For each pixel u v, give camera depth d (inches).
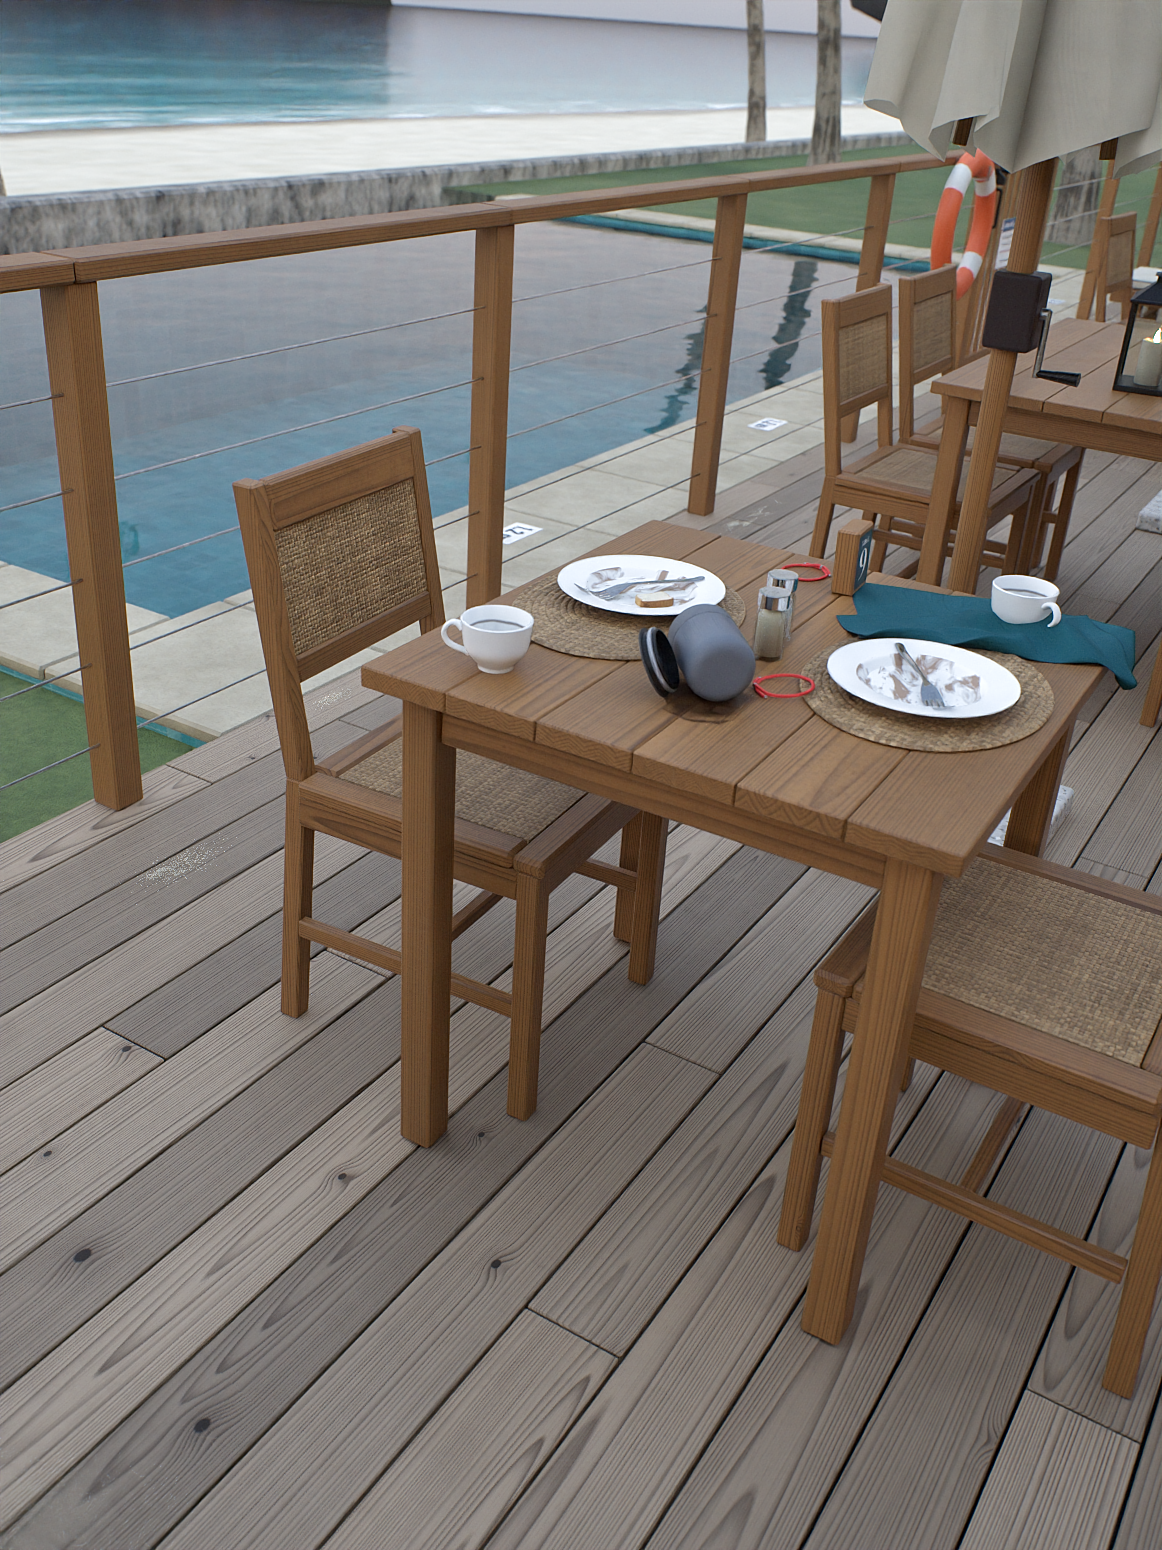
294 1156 81.01
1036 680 71.36
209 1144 81.45
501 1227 77.23
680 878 109.81
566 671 69.47
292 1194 78.44
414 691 67.47
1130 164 90.88
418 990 77.19
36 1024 89.87
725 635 65.88
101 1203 77.02
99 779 113.16
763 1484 64.56
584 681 68.56
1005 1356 71.67
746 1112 86.60
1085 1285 76.11
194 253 102.87
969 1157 84.29
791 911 106.64
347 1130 83.14
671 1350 70.76
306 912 88.46
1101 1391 70.15
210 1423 65.60
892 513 145.21
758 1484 64.54
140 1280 72.60
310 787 82.27
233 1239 75.36
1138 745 135.88
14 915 100.15
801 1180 74.77
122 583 106.91
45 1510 61.39
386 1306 72.41
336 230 114.66
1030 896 76.52
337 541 83.90
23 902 101.63
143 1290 72.06
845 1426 67.51
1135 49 84.43
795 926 104.89
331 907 103.42
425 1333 70.77
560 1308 72.64
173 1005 92.37
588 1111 85.83
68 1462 63.45
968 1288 75.43
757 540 183.24
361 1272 73.92
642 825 92.16
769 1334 71.99
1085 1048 64.97
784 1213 76.25
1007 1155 85.92
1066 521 173.08
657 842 92.11
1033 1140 85.94
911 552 182.72
